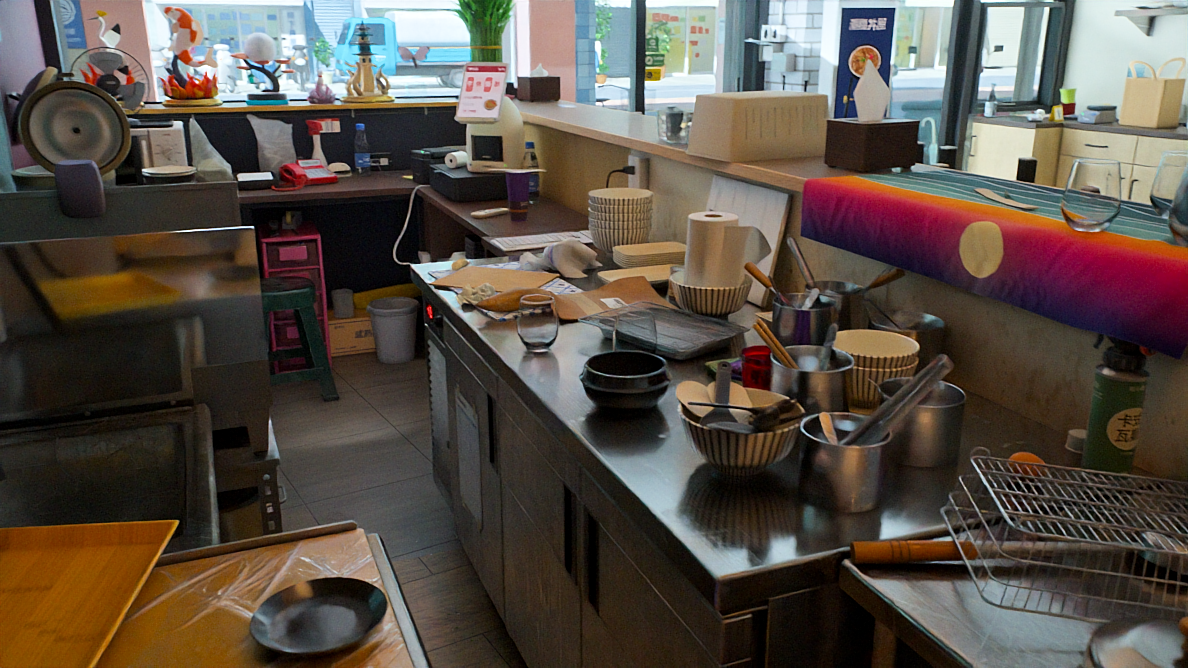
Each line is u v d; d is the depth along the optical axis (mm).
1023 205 1783
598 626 1643
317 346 3896
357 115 4506
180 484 1746
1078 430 1551
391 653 1033
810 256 2238
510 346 2051
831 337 1616
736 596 1199
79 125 2695
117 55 3798
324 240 4604
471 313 2292
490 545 2297
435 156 4147
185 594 1145
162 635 1069
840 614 1280
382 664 1016
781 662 1264
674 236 2876
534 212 3567
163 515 1754
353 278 4705
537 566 1947
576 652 1772
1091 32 6111
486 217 3473
